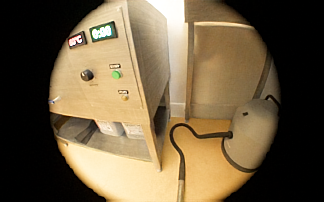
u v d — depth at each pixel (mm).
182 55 761
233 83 809
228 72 768
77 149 805
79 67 271
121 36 209
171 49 750
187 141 832
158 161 550
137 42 234
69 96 358
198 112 1019
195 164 669
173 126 941
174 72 847
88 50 238
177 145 780
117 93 302
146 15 274
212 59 738
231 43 651
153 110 385
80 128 801
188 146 793
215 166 640
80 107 382
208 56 732
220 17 392
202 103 972
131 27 201
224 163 647
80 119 904
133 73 256
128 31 204
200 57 746
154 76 384
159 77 463
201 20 507
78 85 316
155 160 548
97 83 294
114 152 610
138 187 569
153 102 382
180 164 648
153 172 647
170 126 985
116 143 668
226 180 553
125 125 610
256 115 434
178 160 705
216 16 376
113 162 714
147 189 559
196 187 548
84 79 268
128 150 620
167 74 682
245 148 478
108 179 608
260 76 729
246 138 453
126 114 353
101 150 624
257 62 677
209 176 592
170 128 964
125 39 212
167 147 801
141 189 559
